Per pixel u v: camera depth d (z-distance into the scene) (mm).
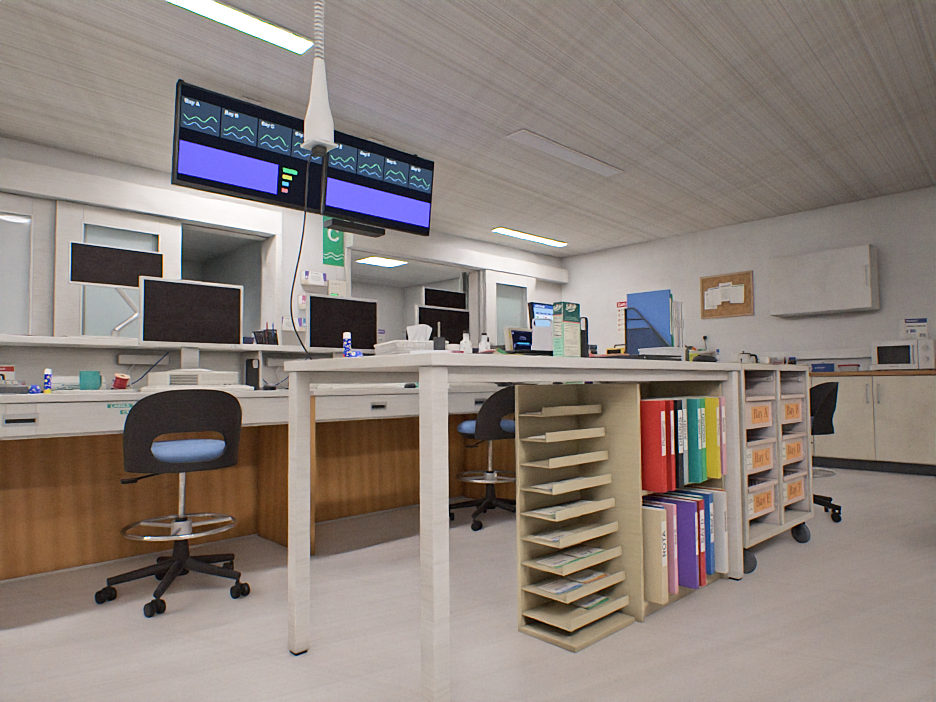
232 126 3613
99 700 1613
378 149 4320
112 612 2238
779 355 6529
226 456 2409
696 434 2295
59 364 2955
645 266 7767
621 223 6863
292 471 1896
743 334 6857
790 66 3459
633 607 2118
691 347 7187
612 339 8095
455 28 3058
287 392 2891
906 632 1998
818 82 3648
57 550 2720
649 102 3890
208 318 3056
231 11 2876
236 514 3278
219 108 3553
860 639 1947
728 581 2521
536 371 1711
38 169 4352
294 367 1882
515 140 4451
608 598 2137
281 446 3175
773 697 1597
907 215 5777
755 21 3022
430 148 4619
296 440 1887
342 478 3736
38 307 4412
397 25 3028
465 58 3342
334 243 6171
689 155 4811
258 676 1737
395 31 3079
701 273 7229
